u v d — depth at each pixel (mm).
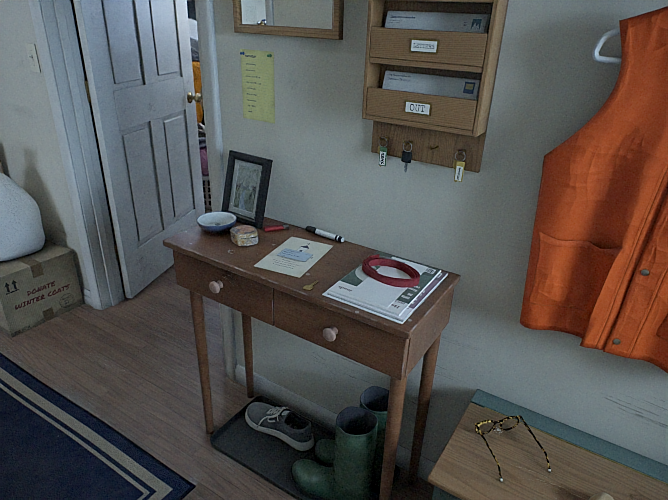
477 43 1042
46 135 2241
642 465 1199
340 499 1546
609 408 1249
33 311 2361
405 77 1209
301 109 1435
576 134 995
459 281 1354
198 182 3137
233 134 1615
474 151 1191
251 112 1540
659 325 1050
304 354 1812
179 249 1428
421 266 1324
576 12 991
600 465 1195
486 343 1377
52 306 2437
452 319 1410
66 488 1602
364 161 1382
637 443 1242
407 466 1706
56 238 2542
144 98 2491
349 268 1337
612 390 1228
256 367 2000
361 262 1371
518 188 1178
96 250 2414
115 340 2316
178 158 2880
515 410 1352
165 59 2621
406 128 1266
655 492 1132
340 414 1457
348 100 1341
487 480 1146
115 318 2476
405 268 1283
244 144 1604
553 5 1008
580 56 1014
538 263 1124
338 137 1400
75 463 1689
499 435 1270
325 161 1454
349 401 1770
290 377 1904
